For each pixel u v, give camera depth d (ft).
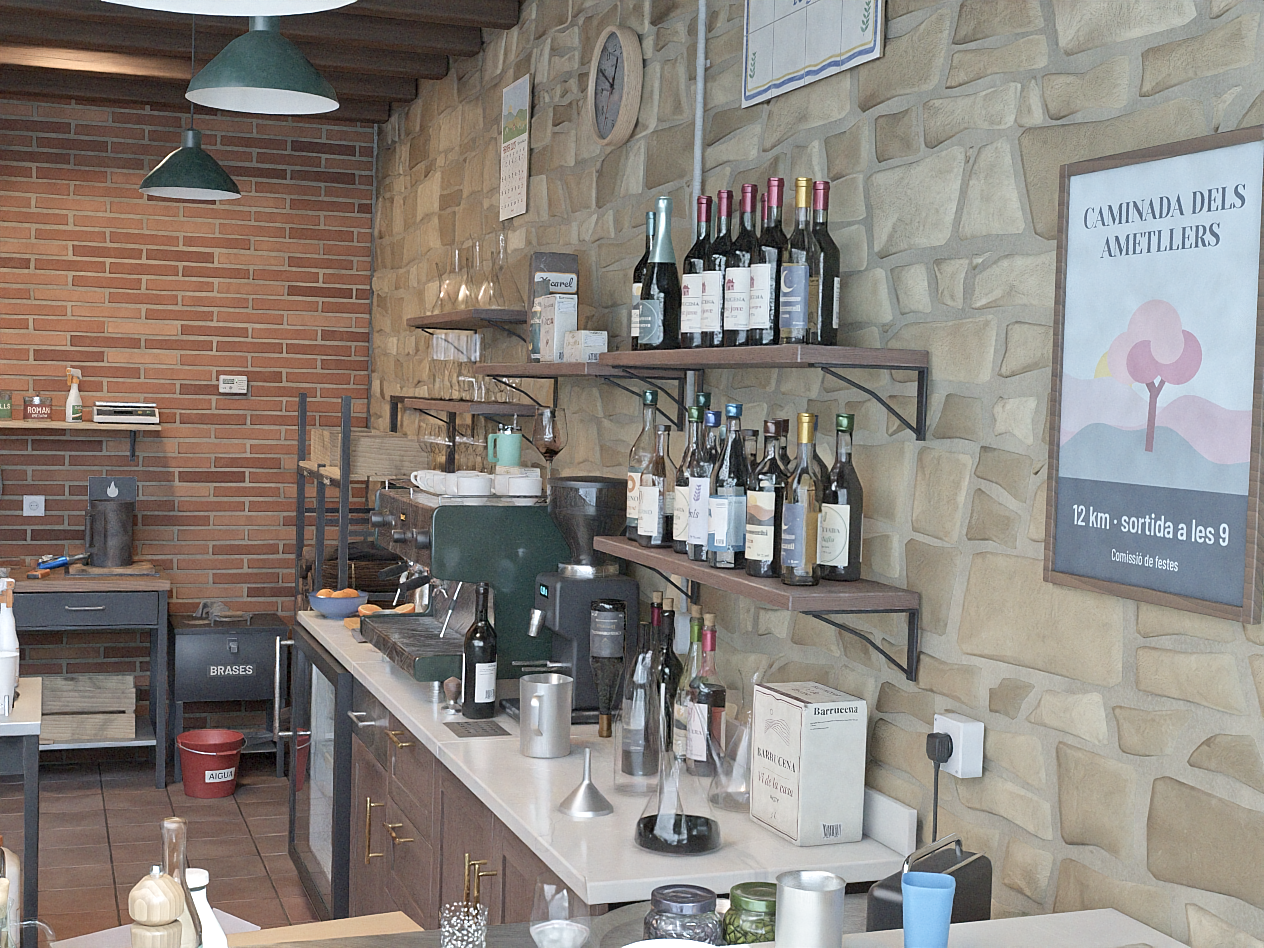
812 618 10.140
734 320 9.652
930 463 8.828
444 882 11.445
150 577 21.770
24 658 22.679
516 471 14.028
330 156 23.767
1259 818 6.387
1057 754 7.678
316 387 23.872
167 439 23.200
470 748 11.179
